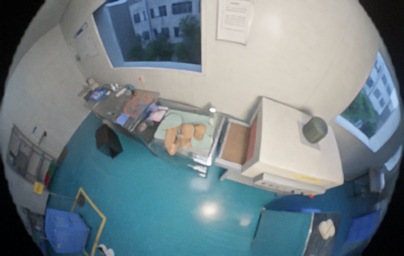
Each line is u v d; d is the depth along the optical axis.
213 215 1.188
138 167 1.547
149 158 1.640
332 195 1.030
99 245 0.700
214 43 0.701
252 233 1.005
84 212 0.965
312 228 0.340
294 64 0.567
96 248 0.641
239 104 1.098
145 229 1.035
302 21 0.314
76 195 1.096
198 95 1.215
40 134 0.876
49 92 0.977
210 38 0.677
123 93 1.447
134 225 1.045
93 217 0.967
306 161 0.478
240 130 1.002
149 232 1.017
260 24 0.470
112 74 1.421
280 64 0.623
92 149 1.682
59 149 1.486
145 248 0.867
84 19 0.542
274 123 0.636
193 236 1.027
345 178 1.108
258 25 0.481
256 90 0.891
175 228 1.082
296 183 0.524
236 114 1.229
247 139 0.946
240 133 0.983
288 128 0.613
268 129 0.610
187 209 1.236
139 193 1.322
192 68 1.208
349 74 0.315
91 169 1.445
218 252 0.888
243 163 0.824
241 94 0.993
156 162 1.606
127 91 1.458
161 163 1.599
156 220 1.127
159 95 1.409
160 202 1.274
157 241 0.954
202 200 1.306
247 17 0.463
